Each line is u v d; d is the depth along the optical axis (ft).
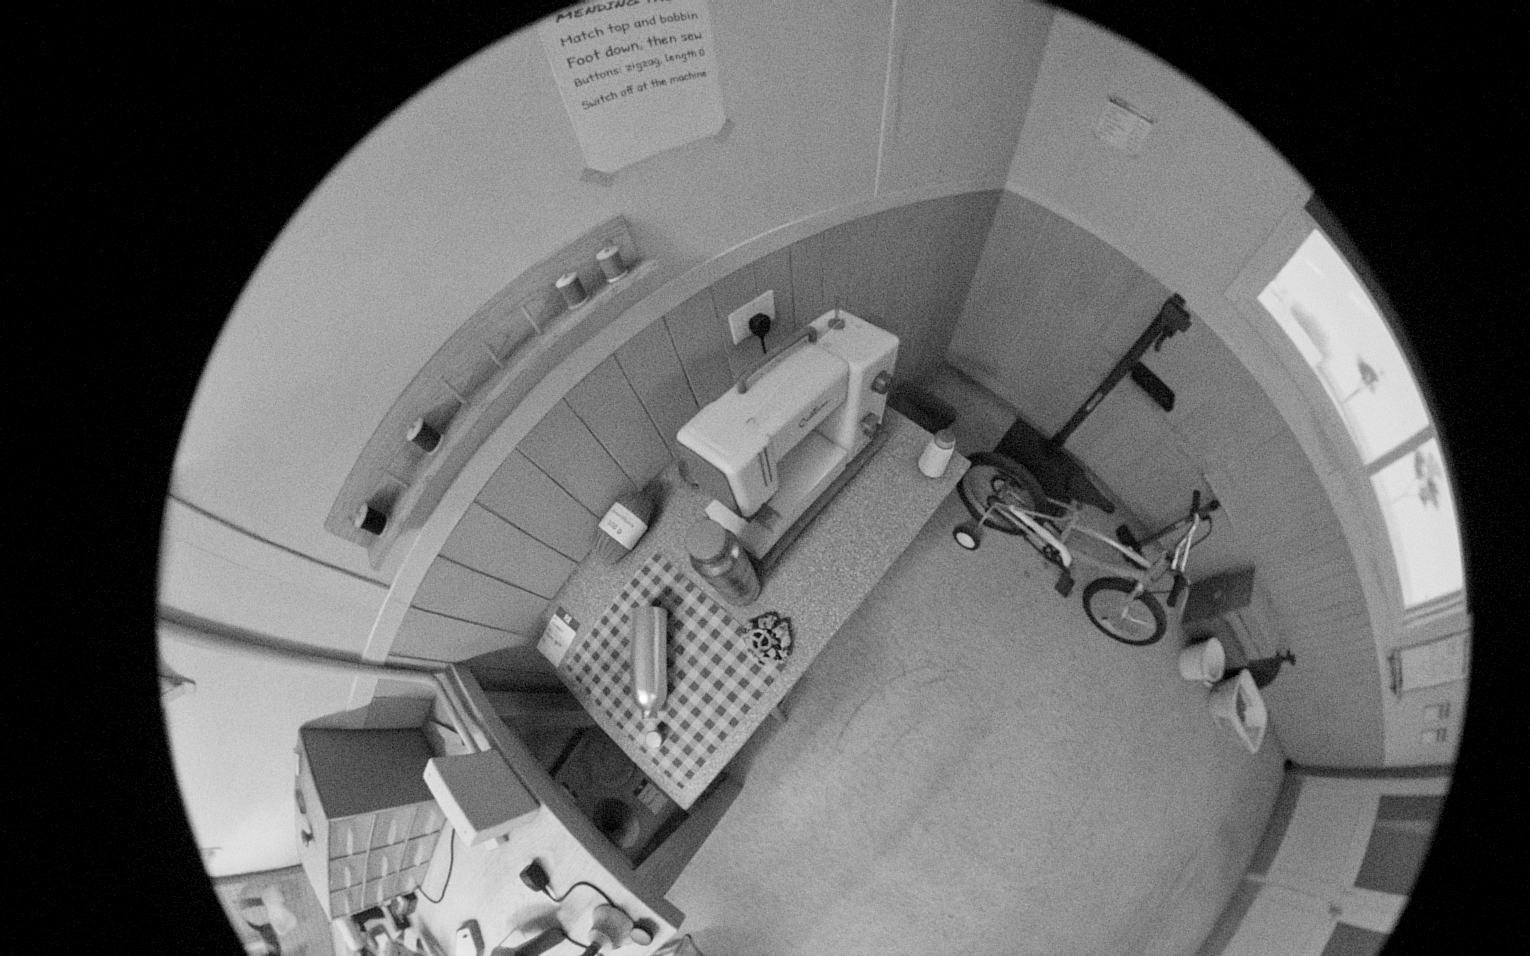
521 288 0.742
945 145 1.235
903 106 0.771
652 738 1.955
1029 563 4.775
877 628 4.613
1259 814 3.738
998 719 4.393
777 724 4.405
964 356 5.111
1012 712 4.407
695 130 0.579
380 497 0.748
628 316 1.270
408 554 1.031
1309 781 2.909
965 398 5.308
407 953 0.830
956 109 0.840
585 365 1.299
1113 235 1.768
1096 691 4.434
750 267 1.539
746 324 1.895
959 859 4.053
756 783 4.271
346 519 0.627
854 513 2.290
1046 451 5.038
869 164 1.224
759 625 2.084
